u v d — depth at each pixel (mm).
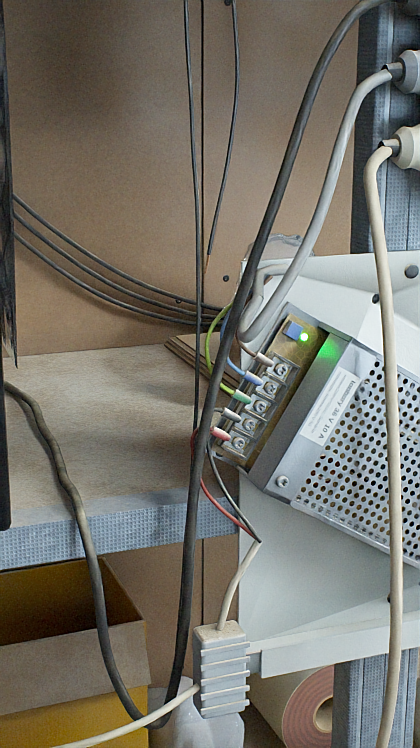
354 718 844
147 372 1054
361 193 741
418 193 742
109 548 730
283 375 710
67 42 1043
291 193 1166
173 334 1161
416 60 669
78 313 1118
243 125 1127
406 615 820
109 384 1015
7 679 1003
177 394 985
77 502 719
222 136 1122
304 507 707
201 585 1256
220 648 711
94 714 1065
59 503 742
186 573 715
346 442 706
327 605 797
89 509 730
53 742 1056
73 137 1069
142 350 1135
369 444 712
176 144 1107
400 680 850
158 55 1077
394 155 690
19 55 1031
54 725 1051
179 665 736
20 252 1081
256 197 1153
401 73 674
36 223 1079
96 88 1064
